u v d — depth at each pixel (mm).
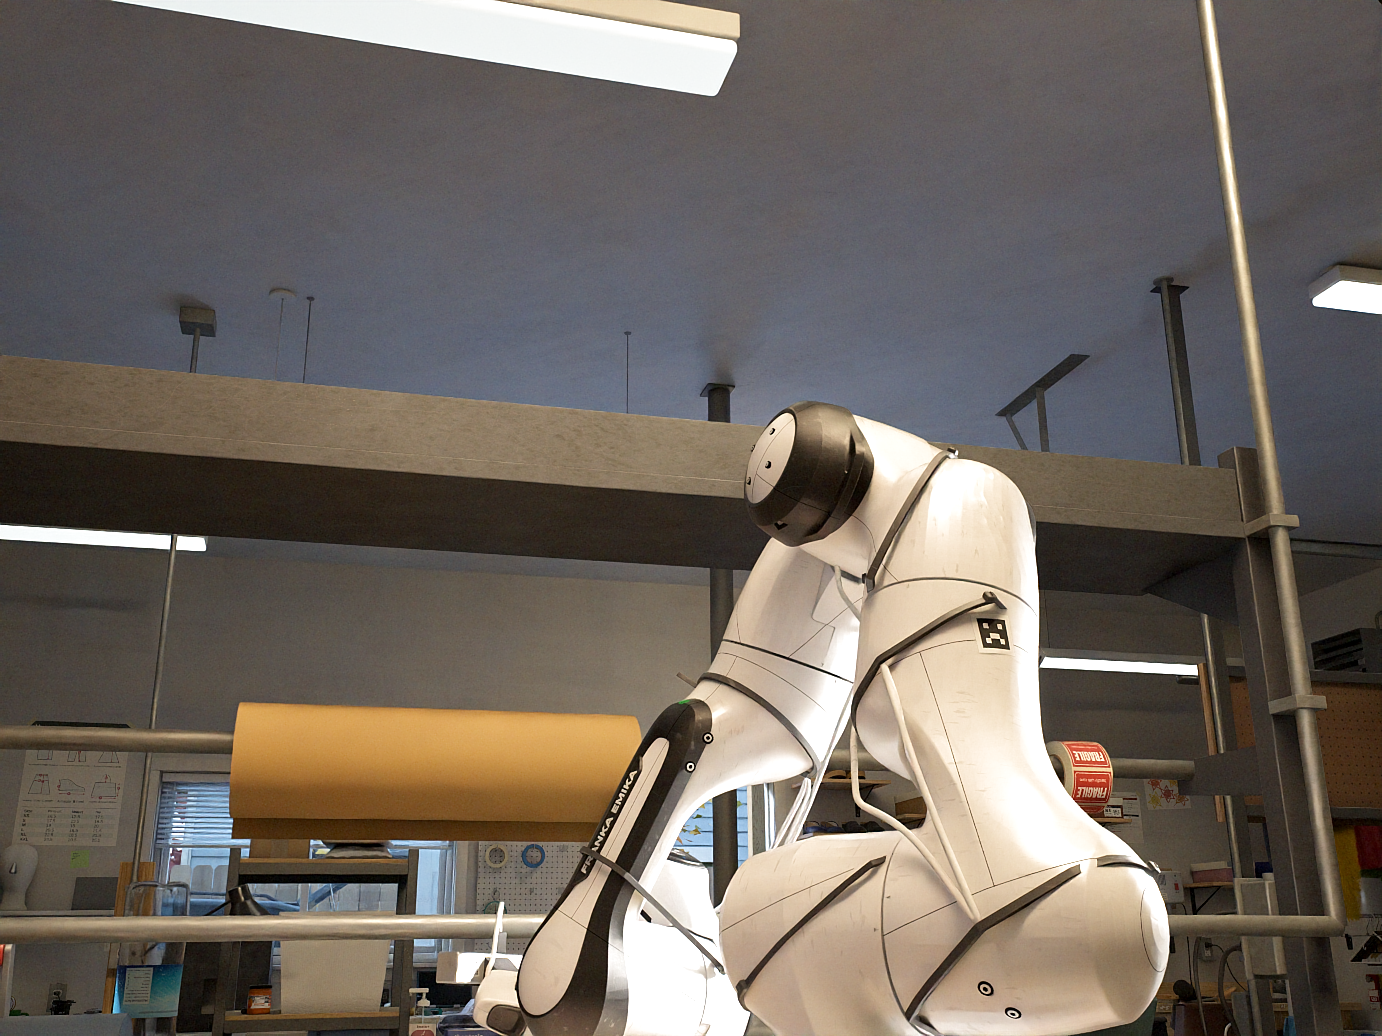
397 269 3992
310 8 2074
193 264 3958
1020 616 816
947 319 4337
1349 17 2966
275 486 1476
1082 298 4208
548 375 4725
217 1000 3874
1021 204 3678
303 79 3133
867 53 3058
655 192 3602
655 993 945
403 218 3719
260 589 6815
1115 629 8025
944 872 707
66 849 6251
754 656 1003
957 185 3584
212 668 6645
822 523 911
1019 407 5033
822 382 4803
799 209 3690
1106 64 3107
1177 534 1674
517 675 7022
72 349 4500
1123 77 3153
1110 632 8010
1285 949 1575
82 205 3649
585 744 1539
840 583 961
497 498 1520
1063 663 6786
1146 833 7686
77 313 4252
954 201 3659
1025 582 832
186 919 1219
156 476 1442
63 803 6303
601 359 4602
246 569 6826
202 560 6784
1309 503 6151
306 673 6752
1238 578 1701
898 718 767
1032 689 802
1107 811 7313
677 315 4292
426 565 6994
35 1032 1282
